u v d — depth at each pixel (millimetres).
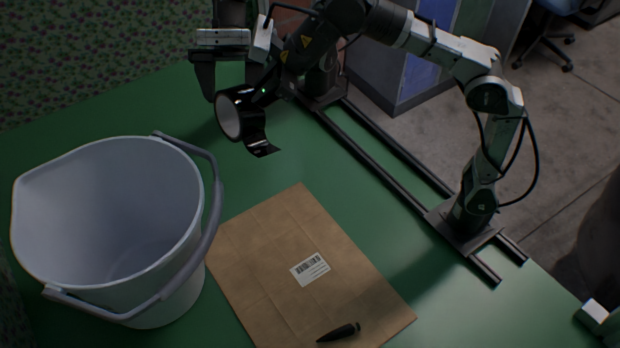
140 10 1247
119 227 954
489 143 798
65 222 834
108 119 1269
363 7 629
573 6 2402
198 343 883
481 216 956
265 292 945
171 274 742
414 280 967
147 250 1007
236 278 964
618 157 2386
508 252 1003
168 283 684
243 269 977
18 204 746
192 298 899
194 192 831
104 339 887
